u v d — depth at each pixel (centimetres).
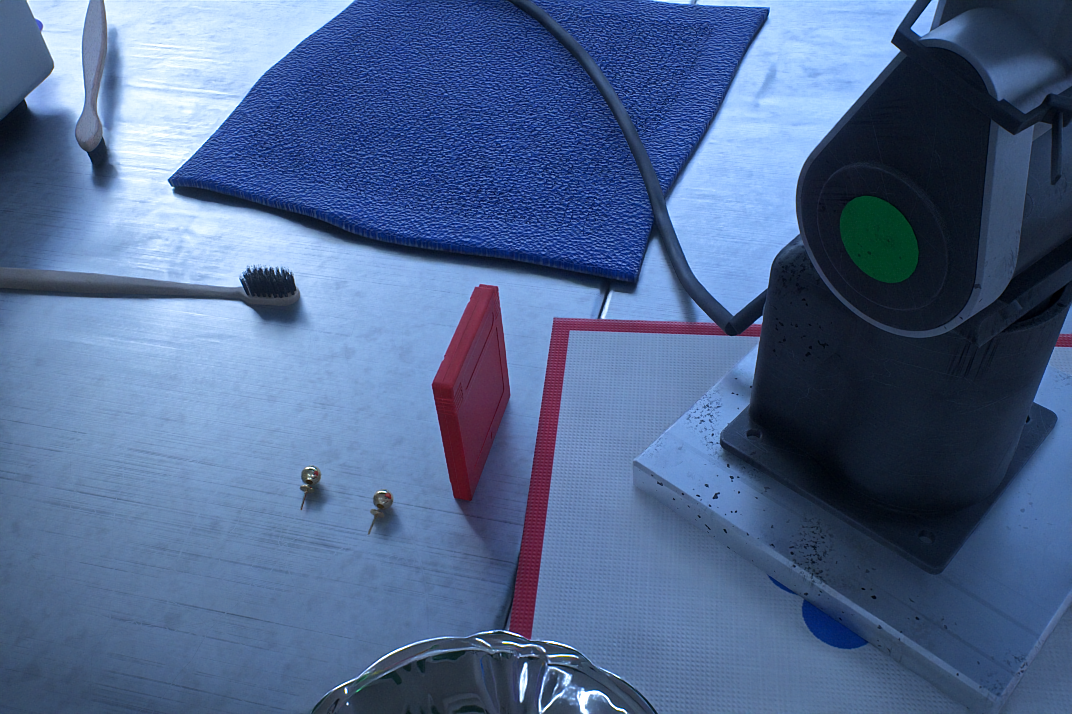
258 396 45.0
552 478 40.9
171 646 36.8
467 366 37.3
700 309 47.2
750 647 35.4
